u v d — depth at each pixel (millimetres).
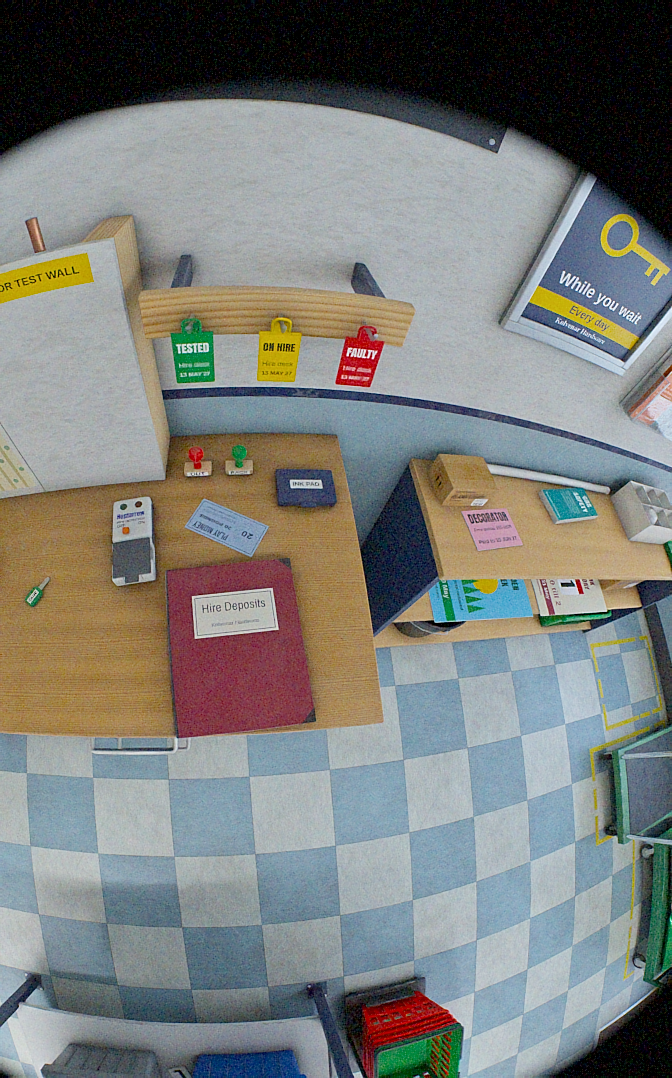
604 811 1348
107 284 317
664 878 1067
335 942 1123
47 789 1218
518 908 1185
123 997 953
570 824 1324
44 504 661
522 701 1506
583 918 1154
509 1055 879
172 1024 821
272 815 1283
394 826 1298
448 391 651
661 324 367
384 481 950
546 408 664
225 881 1182
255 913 1147
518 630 1543
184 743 1341
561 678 1561
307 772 1347
